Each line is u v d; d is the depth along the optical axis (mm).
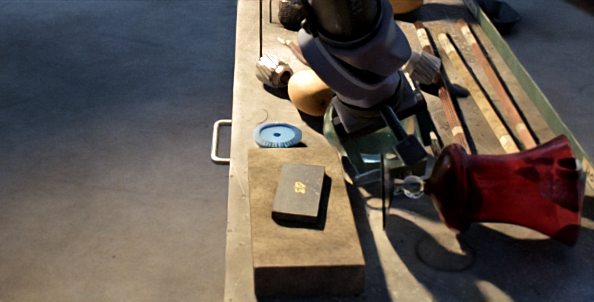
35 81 3078
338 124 864
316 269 802
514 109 1138
